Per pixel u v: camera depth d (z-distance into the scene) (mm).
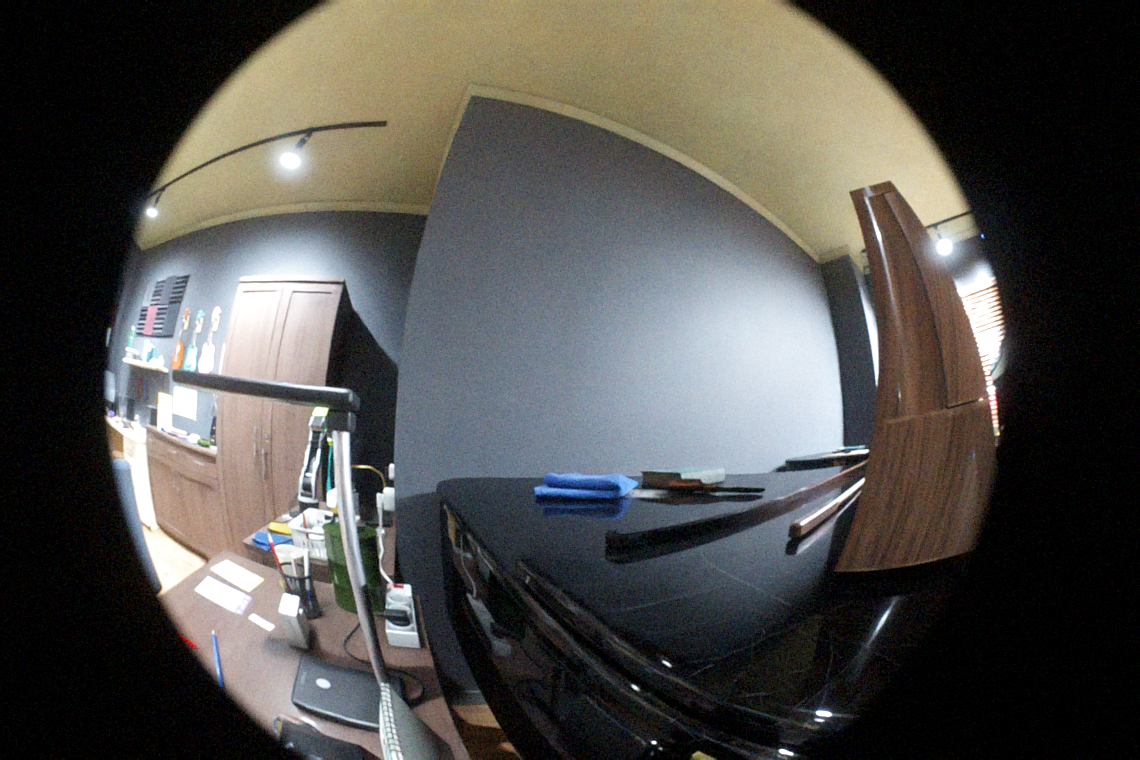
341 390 269
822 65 421
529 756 174
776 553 167
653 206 1555
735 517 273
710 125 1403
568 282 1287
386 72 939
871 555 79
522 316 1197
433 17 603
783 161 1484
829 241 2181
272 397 239
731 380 1578
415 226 2347
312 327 1570
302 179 1620
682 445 1395
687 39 752
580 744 111
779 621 84
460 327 1108
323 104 979
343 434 282
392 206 2255
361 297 2135
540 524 414
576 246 1327
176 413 1215
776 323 1860
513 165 1275
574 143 1433
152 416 863
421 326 1057
